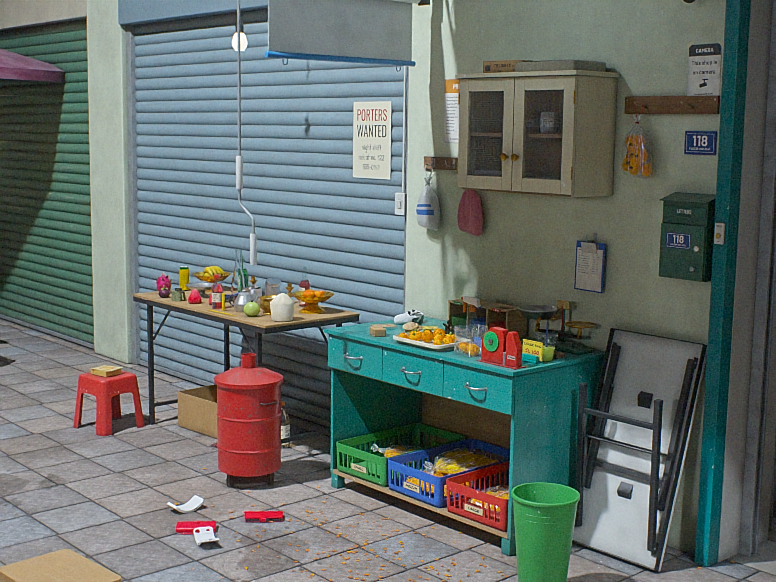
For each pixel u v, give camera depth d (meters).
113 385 6.077
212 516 4.821
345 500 5.058
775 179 4.217
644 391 4.469
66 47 8.299
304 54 4.825
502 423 5.164
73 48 8.220
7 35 9.073
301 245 6.353
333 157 6.053
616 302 4.631
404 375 4.756
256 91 6.531
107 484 5.227
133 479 5.307
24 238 9.154
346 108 5.936
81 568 2.040
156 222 7.528
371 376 4.921
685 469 4.446
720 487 4.313
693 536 4.444
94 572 2.023
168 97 7.274
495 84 4.663
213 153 6.931
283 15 4.738
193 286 6.187
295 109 6.270
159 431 6.152
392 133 5.677
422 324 5.279
